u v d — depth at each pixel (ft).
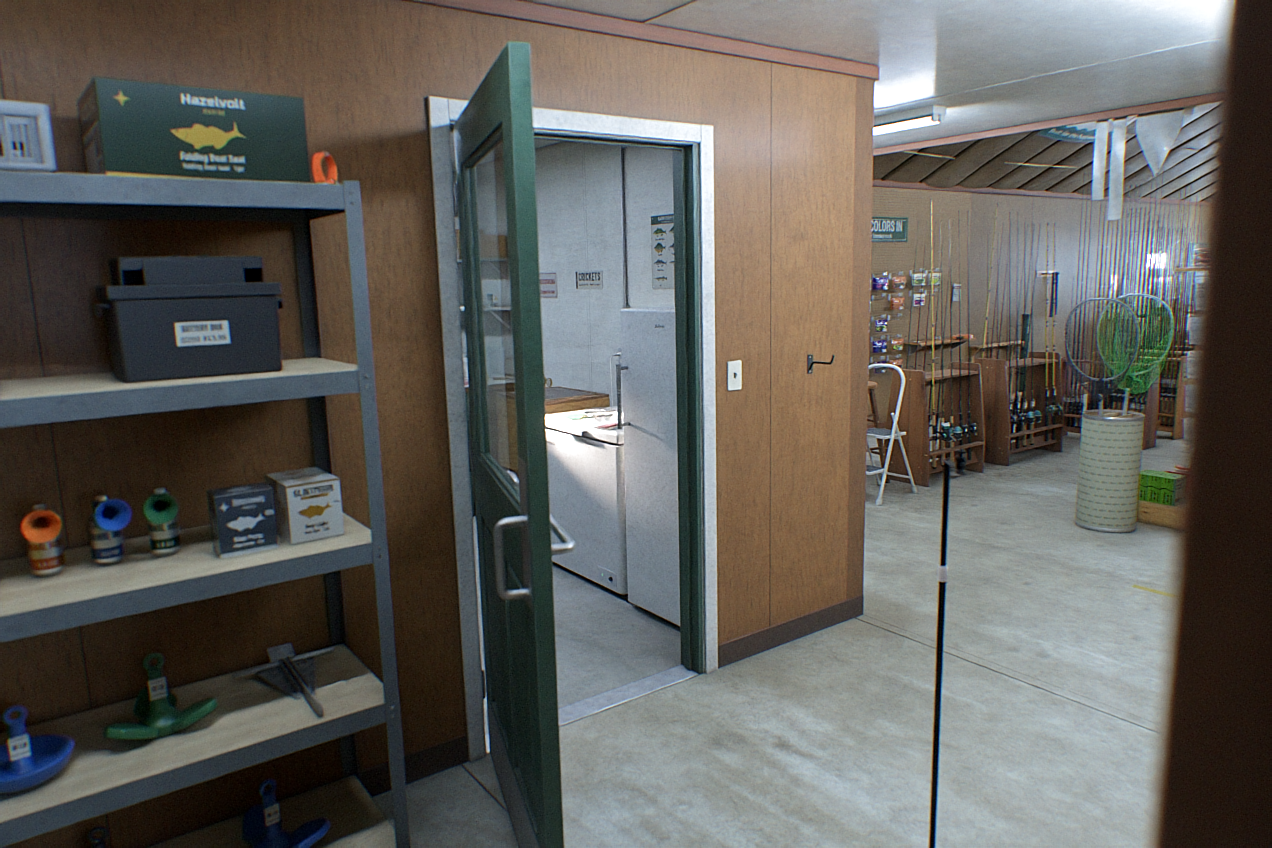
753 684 11.176
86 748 6.697
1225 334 0.994
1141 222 37.785
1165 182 36.154
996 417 23.104
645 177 15.779
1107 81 13.375
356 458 8.399
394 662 7.306
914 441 21.166
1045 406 24.121
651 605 13.310
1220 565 1.028
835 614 12.958
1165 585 14.233
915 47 11.023
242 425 7.753
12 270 6.643
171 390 6.068
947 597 13.960
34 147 5.643
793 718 10.298
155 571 6.460
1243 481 0.997
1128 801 8.542
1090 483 17.205
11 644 6.942
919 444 21.059
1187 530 1.053
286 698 7.423
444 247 8.605
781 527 12.043
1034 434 25.129
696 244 10.529
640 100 9.795
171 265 6.311
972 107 15.250
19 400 5.564
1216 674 1.046
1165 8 9.615
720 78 10.424
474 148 7.332
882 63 11.830
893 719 10.216
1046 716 10.193
